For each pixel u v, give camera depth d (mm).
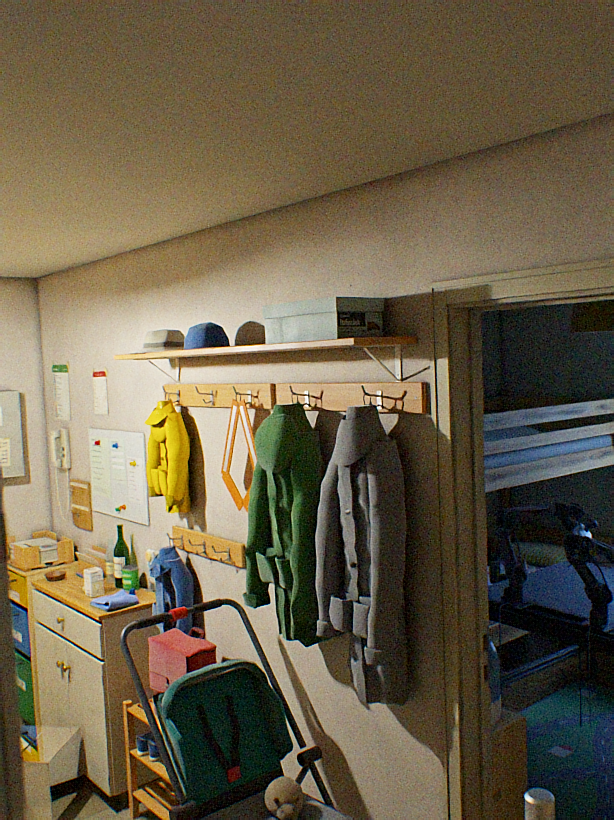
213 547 3037
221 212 2759
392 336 2349
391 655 2239
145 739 3220
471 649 2253
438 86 1556
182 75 1438
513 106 1702
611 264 1785
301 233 2635
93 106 1586
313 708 2775
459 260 2137
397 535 2214
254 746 2645
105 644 3297
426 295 2236
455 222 2137
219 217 2851
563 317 5461
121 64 1372
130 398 3661
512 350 5804
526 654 4920
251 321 2888
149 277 3442
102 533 4005
